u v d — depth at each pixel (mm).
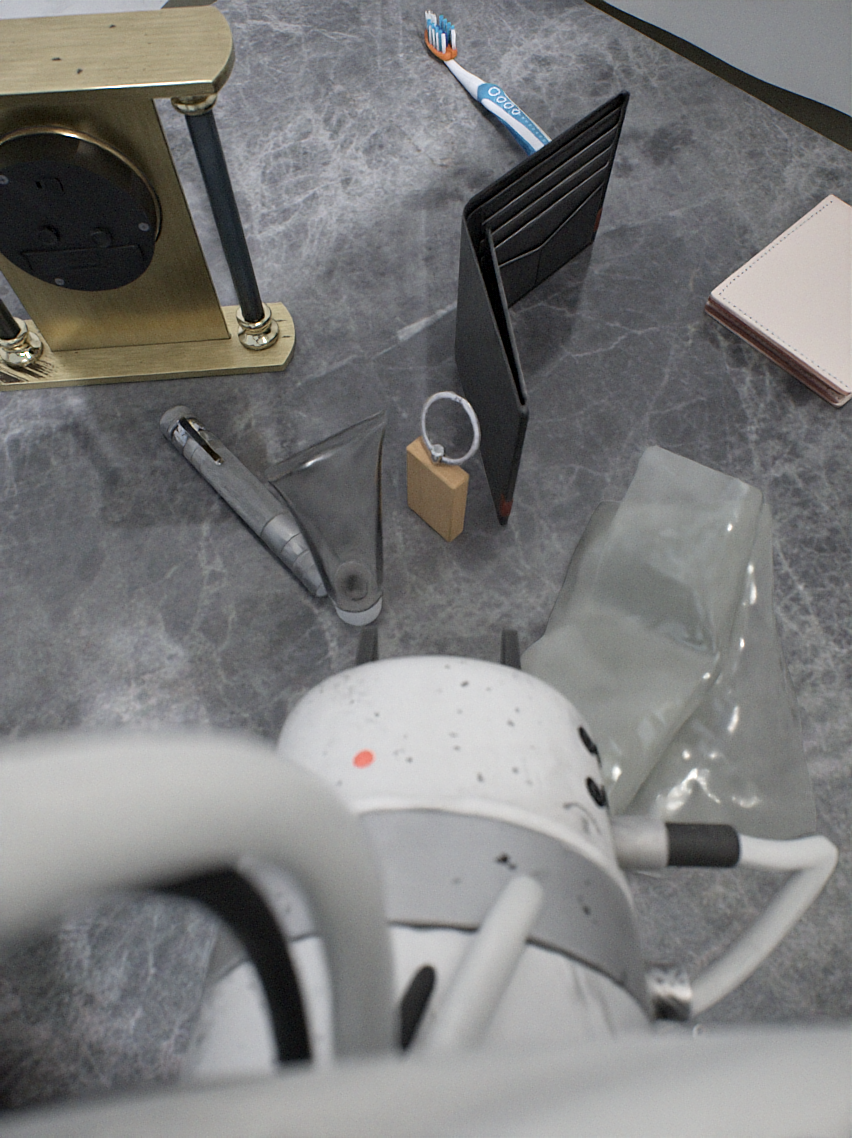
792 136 487
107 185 313
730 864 164
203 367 412
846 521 381
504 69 514
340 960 61
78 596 368
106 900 315
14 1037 296
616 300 436
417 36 528
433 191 470
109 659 355
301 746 169
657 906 313
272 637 359
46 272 347
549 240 412
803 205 464
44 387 413
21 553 377
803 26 472
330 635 359
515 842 127
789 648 355
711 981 173
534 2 541
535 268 422
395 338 427
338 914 56
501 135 489
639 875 317
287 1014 63
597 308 434
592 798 162
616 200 466
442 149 485
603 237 455
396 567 372
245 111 499
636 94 503
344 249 452
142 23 288
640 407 408
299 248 453
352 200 468
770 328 410
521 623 361
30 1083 290
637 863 164
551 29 530
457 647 356
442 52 506
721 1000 300
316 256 450
